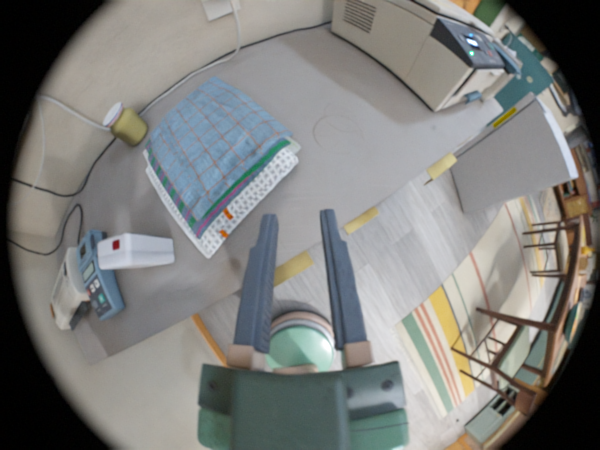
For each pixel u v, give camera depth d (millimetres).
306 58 282
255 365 63
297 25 295
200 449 254
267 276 97
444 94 203
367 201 230
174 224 230
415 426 715
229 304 947
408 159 240
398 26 168
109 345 189
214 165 217
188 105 248
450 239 983
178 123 233
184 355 629
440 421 692
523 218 984
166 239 207
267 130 217
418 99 263
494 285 905
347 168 238
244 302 84
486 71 133
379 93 263
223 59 292
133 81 200
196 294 214
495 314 683
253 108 231
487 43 119
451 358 831
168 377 452
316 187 234
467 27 110
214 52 273
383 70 276
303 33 306
